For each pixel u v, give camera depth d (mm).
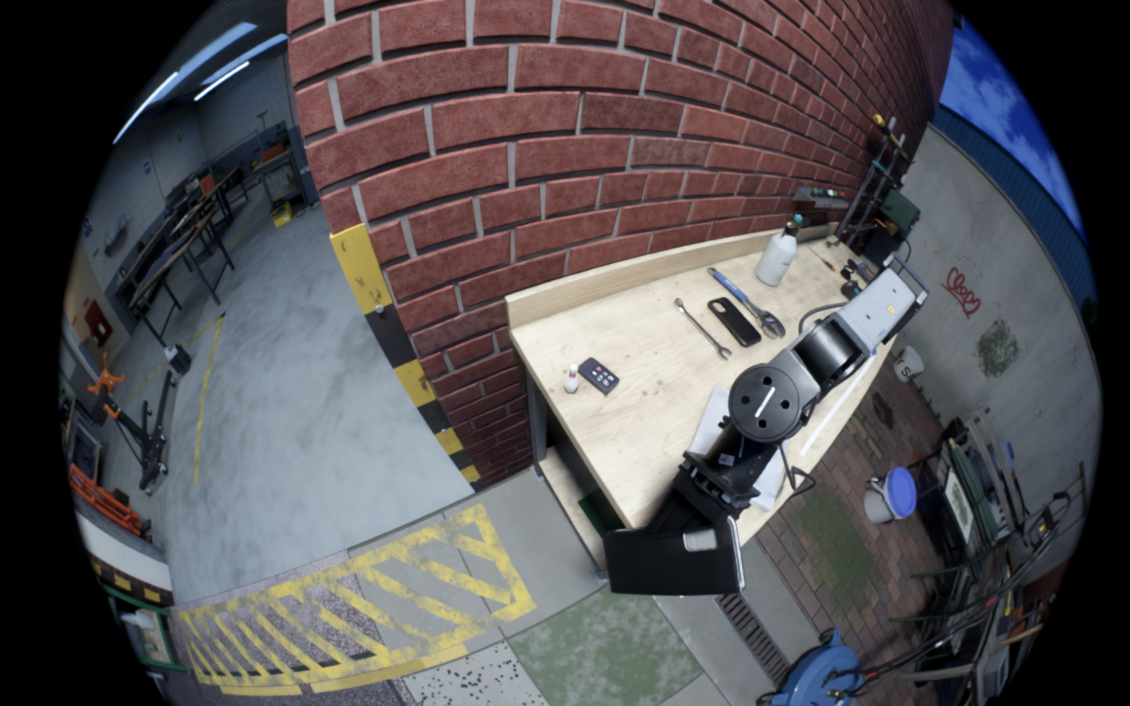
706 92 428
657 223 669
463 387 754
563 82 331
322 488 1192
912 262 1752
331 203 294
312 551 1011
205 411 1214
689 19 285
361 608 932
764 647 986
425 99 269
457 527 1220
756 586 1155
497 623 1016
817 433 592
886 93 557
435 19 183
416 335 552
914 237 1634
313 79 160
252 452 1184
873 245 2071
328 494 1184
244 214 2938
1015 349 870
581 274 665
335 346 1661
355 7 114
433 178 360
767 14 279
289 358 1568
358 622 891
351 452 1323
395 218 375
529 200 472
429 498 1272
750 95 461
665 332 706
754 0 249
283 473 1177
